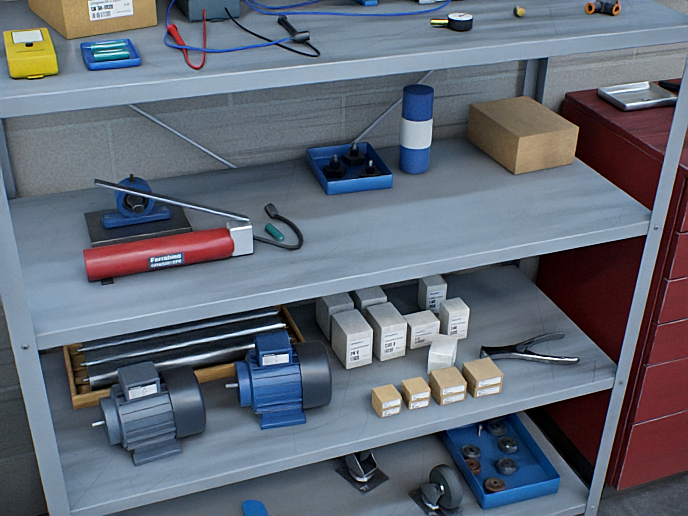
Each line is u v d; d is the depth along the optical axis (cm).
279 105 188.1
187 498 209.6
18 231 163.1
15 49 124.5
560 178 186.1
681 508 225.6
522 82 207.0
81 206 171.9
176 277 150.7
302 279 150.9
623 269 200.3
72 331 137.9
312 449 170.1
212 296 146.0
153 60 130.3
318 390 172.3
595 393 219.6
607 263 205.7
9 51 123.6
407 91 178.3
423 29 145.7
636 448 212.7
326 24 147.1
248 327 193.8
